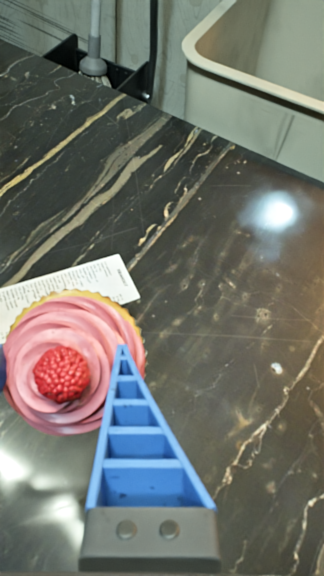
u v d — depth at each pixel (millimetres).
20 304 440
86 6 1230
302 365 434
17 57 674
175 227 516
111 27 1242
